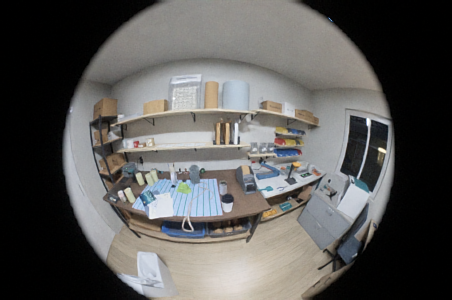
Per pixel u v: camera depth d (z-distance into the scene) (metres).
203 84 0.939
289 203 1.260
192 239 0.750
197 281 0.337
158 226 0.720
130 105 0.752
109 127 0.677
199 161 1.224
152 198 0.632
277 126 1.300
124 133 0.837
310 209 0.976
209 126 1.117
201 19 0.194
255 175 1.172
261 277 0.400
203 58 0.807
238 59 0.865
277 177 1.110
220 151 1.241
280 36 0.321
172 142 1.074
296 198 1.343
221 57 0.826
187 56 0.713
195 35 0.384
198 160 1.217
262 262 0.625
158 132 0.993
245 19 0.211
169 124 1.000
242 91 0.784
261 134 1.285
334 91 0.702
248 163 1.383
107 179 0.600
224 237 0.829
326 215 0.655
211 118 1.092
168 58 0.640
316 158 1.359
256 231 1.151
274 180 1.049
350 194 0.397
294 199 1.335
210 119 1.094
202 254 0.755
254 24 0.255
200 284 0.301
